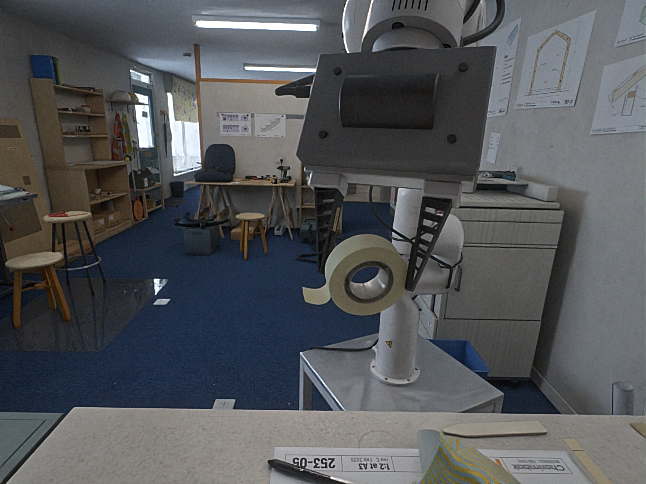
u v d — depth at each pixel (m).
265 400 1.928
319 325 2.701
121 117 5.768
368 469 0.498
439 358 1.032
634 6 1.519
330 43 4.559
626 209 1.537
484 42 2.895
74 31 4.338
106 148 5.008
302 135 0.278
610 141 1.629
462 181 0.248
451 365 1.002
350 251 0.240
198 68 4.868
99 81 5.167
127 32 4.315
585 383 1.744
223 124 5.065
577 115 1.840
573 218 1.852
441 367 0.992
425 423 0.581
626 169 1.541
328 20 3.644
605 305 1.636
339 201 0.283
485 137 2.843
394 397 0.873
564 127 1.935
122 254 4.105
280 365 2.222
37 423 0.560
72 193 4.228
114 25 4.037
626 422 0.596
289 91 0.320
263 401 1.920
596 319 1.686
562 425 0.585
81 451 0.513
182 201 7.217
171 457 0.508
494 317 1.924
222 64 6.194
